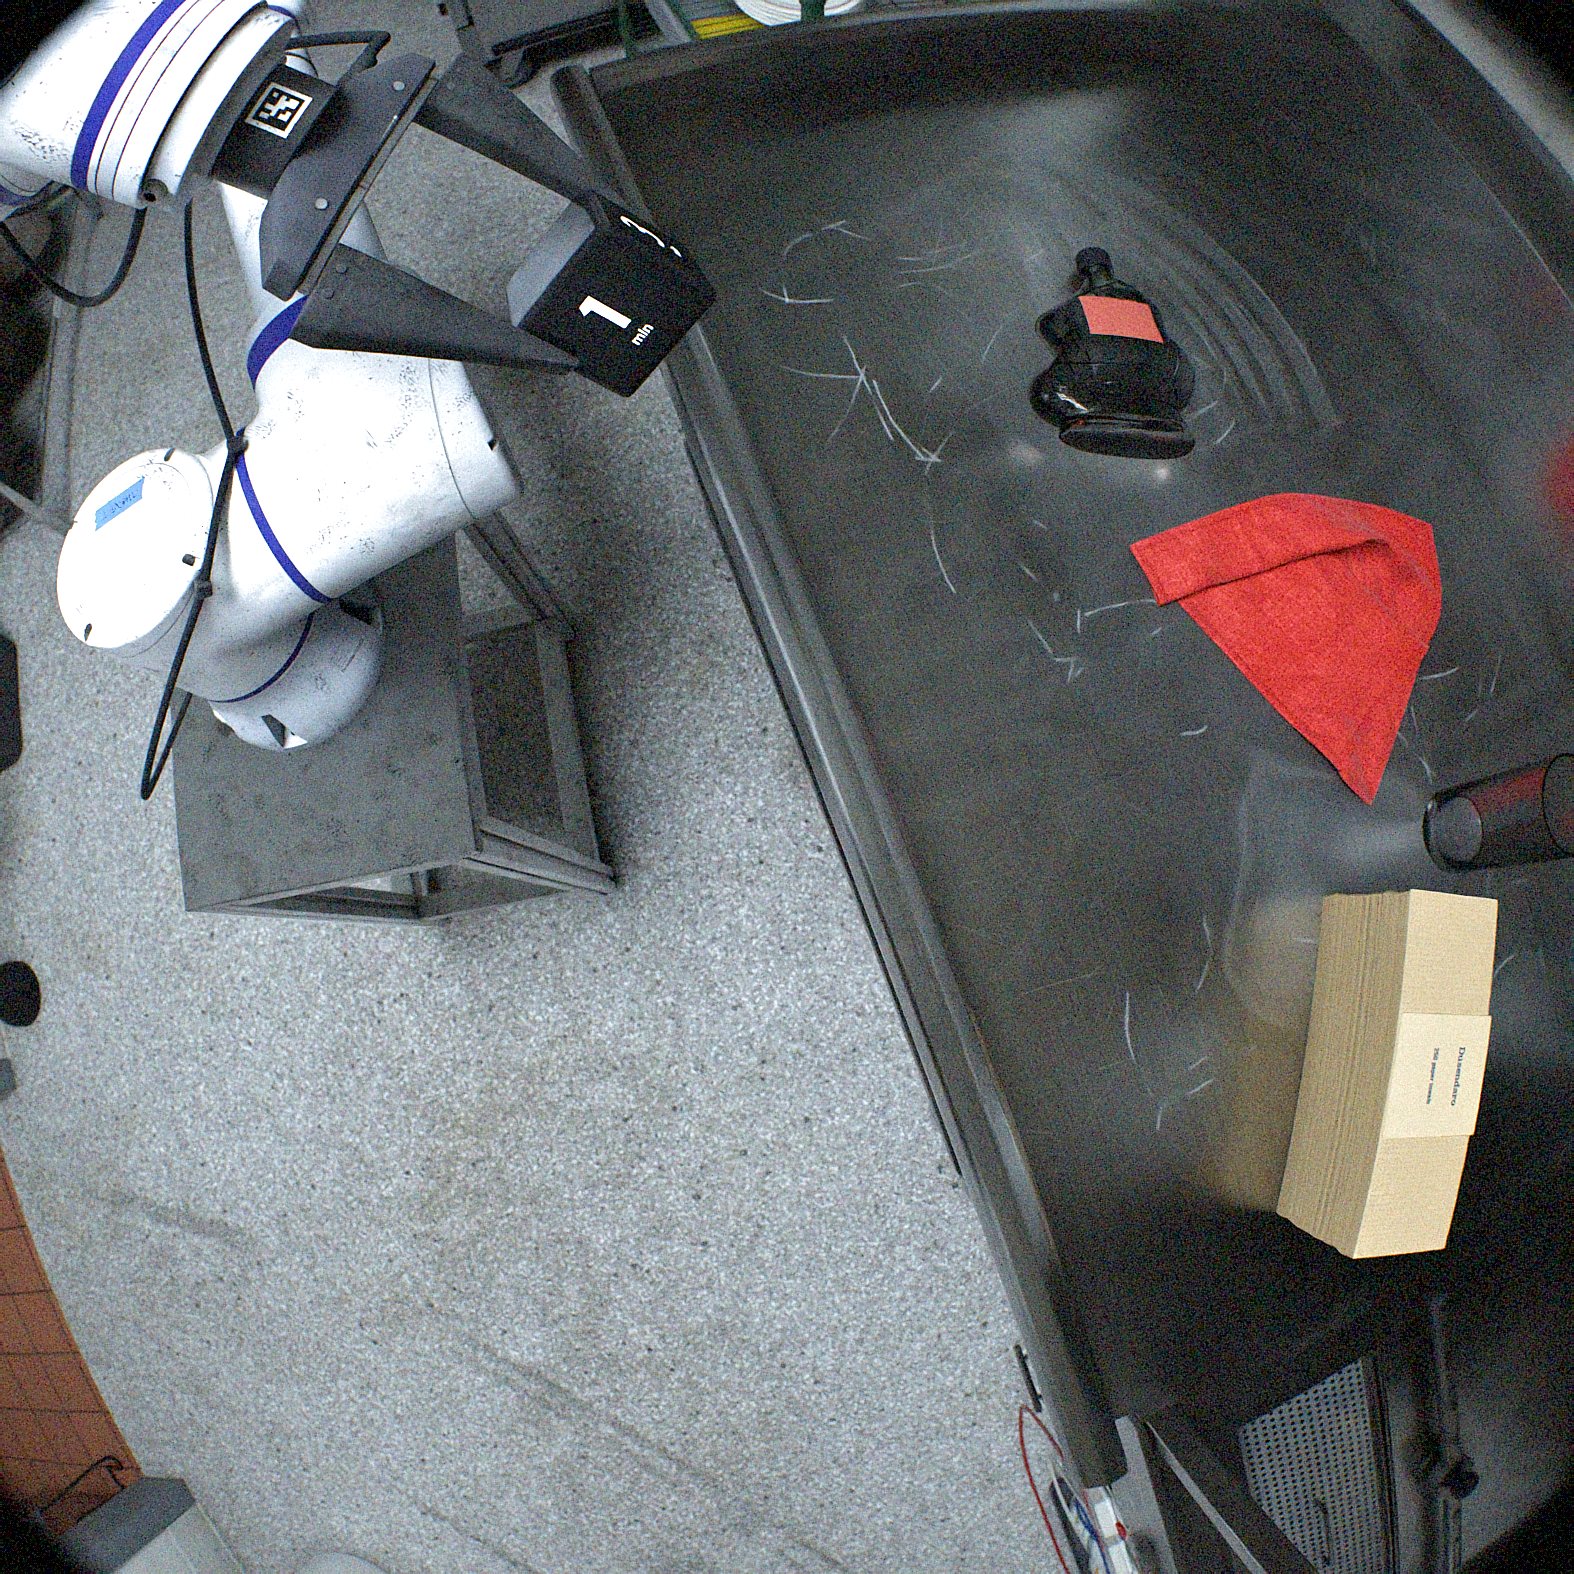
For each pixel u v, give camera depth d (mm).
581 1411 1322
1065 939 594
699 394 575
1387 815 606
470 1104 1408
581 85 631
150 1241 1354
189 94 204
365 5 1864
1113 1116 576
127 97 191
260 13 210
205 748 798
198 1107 1400
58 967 1436
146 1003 1428
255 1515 1255
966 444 648
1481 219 502
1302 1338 545
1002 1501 1287
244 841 784
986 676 621
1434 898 484
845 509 640
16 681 1517
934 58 705
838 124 705
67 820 1481
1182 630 627
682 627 1526
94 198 1766
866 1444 1313
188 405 1620
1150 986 589
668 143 702
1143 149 705
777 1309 1356
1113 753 613
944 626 627
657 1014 1432
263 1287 1348
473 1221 1377
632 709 1505
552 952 1447
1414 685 621
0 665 1462
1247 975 589
